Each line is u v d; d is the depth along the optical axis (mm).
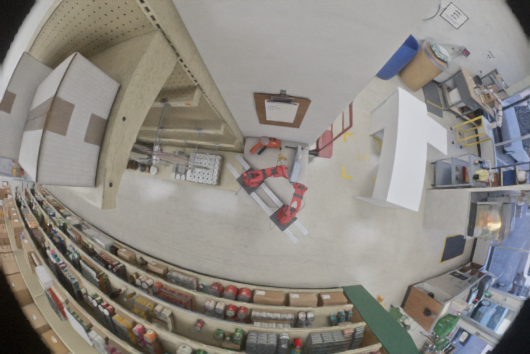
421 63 1645
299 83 527
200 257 1957
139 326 675
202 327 1045
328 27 277
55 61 165
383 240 1961
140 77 228
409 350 493
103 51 226
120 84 201
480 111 1855
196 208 2042
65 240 1104
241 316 1284
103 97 171
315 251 1965
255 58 423
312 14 250
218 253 1967
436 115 2211
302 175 1208
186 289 1434
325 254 1957
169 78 437
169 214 2030
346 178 2079
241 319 1291
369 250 1948
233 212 2036
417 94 2261
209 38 340
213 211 2038
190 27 294
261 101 665
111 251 1628
